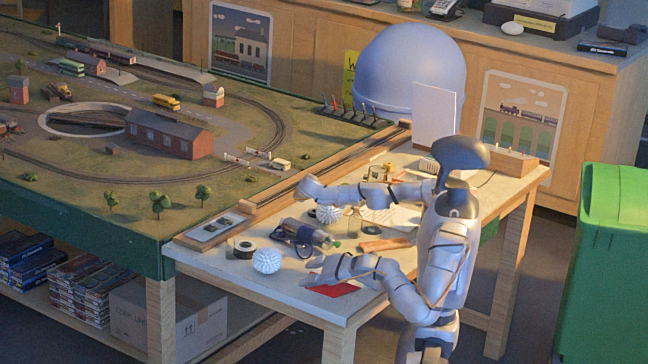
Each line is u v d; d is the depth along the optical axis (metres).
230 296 3.671
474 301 4.089
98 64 3.933
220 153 3.344
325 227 2.905
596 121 4.436
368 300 2.552
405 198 2.613
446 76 4.065
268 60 5.336
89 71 3.964
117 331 3.369
